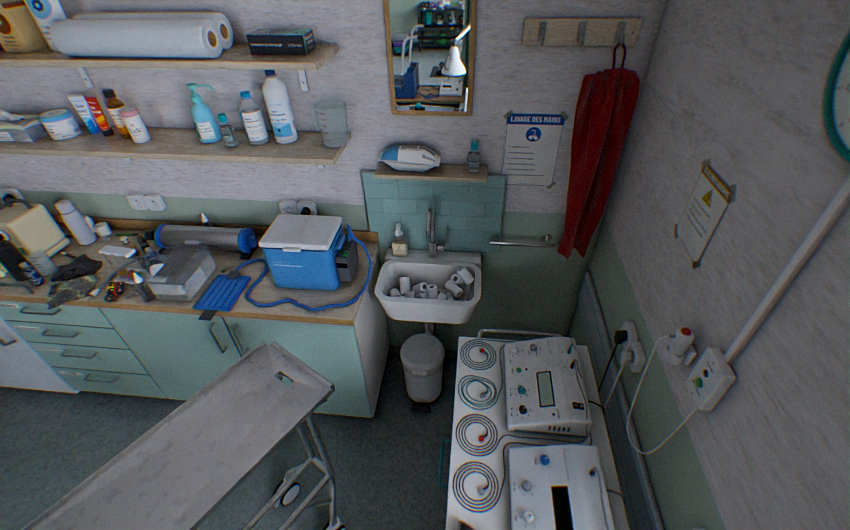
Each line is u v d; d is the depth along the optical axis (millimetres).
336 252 1654
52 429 2178
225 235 1829
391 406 2245
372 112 1566
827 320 633
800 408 675
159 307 1651
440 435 2113
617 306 1520
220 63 1273
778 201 748
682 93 1121
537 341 1460
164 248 1912
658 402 1163
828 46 658
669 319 1126
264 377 1347
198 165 1801
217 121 1659
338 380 1879
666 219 1174
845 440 593
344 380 1873
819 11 679
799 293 689
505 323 2225
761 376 767
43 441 2127
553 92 1450
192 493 1076
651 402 1206
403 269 1895
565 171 1633
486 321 2232
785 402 707
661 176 1220
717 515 874
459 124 1559
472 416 1323
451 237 1888
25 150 1558
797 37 723
